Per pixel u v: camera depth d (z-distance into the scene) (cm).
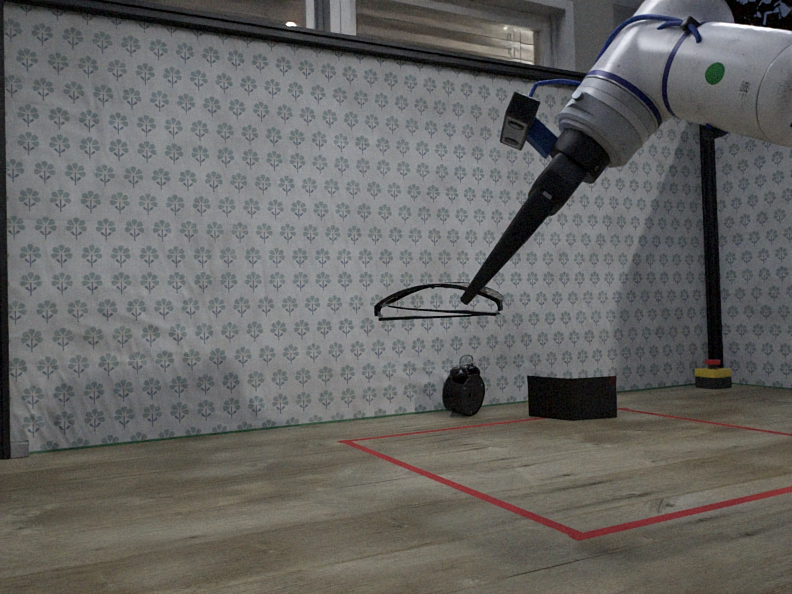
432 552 70.4
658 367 199.1
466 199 172.3
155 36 140.7
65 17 133.5
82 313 133.0
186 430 140.8
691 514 80.5
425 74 168.3
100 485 102.7
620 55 74.5
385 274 161.7
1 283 124.6
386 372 161.0
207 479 104.5
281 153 151.6
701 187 209.5
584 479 98.0
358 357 158.0
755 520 77.7
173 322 140.4
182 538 77.2
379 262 161.2
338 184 157.3
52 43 132.3
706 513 80.7
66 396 131.3
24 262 128.9
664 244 201.8
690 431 131.9
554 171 73.9
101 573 67.3
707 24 69.5
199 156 143.8
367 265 159.8
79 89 134.1
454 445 125.0
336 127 157.5
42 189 130.7
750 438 123.6
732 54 64.9
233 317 145.7
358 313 158.4
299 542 74.7
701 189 209.4
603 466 105.6
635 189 197.5
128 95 138.0
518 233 73.8
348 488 96.8
